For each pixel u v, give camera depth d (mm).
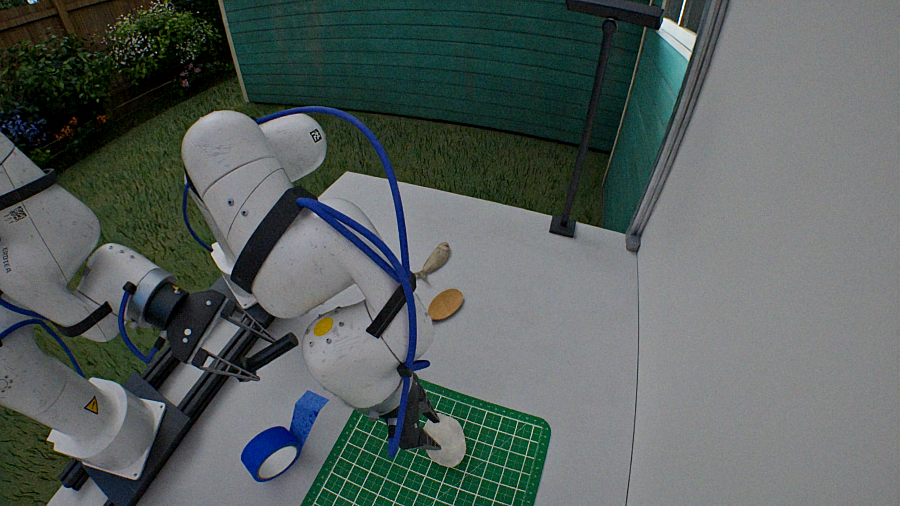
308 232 266
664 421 386
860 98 166
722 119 419
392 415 341
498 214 867
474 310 653
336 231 270
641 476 384
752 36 337
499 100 2658
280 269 260
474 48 2439
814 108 220
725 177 391
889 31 136
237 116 258
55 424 273
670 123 598
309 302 280
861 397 130
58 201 239
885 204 141
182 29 3491
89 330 280
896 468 95
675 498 287
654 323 539
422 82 2779
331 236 268
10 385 221
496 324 629
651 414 432
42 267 226
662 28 1182
